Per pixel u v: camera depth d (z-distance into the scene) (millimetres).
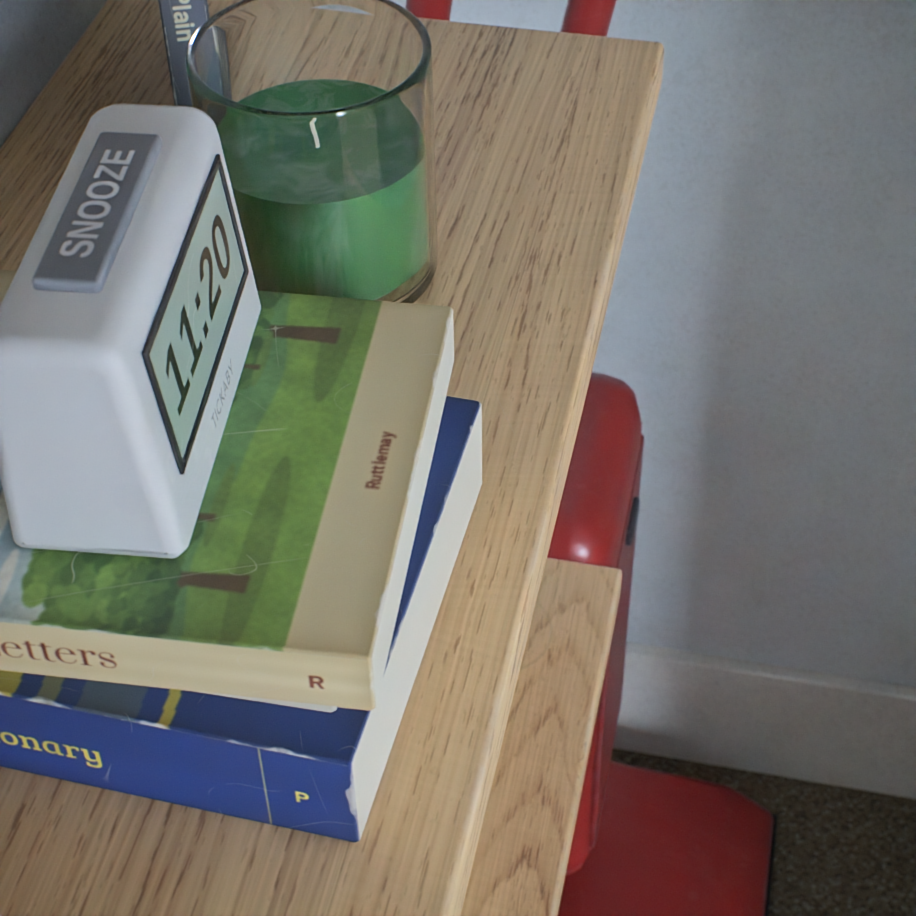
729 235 1338
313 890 421
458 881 425
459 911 434
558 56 704
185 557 406
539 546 506
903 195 1278
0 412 373
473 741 454
